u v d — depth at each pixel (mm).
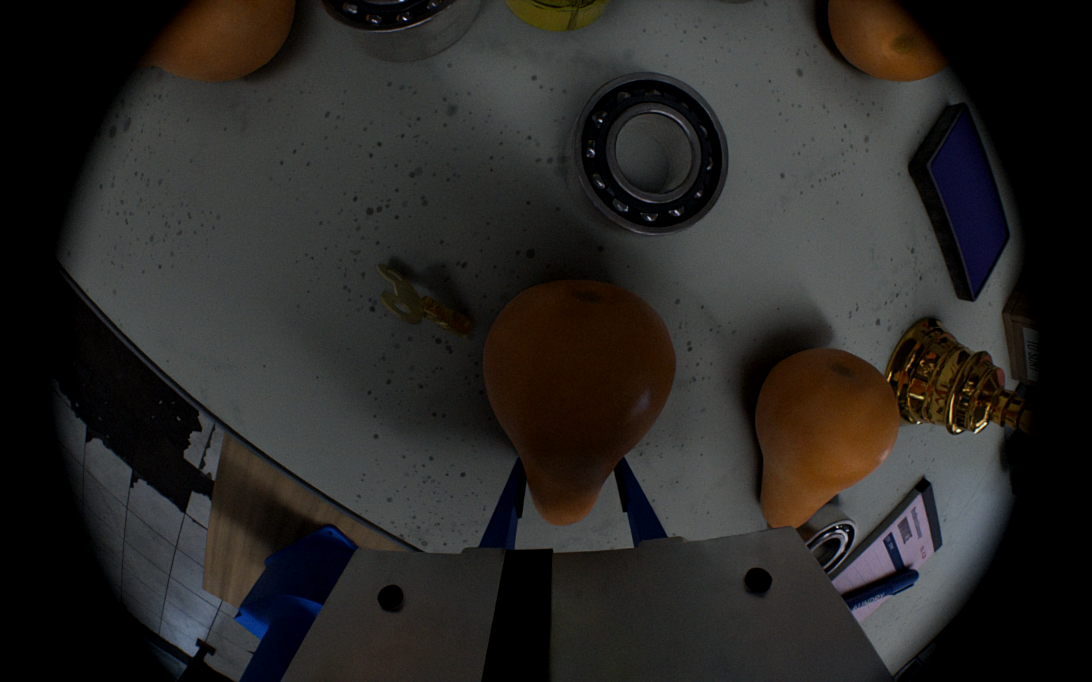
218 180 124
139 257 127
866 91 134
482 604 70
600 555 81
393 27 97
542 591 71
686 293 156
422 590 74
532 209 141
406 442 164
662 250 150
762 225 151
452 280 146
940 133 133
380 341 150
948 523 249
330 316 145
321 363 151
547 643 58
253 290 139
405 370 155
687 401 171
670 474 183
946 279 169
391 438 163
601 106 119
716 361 167
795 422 127
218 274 135
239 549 317
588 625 63
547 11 108
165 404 1033
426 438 165
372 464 166
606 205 127
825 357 137
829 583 60
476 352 156
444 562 82
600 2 98
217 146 120
